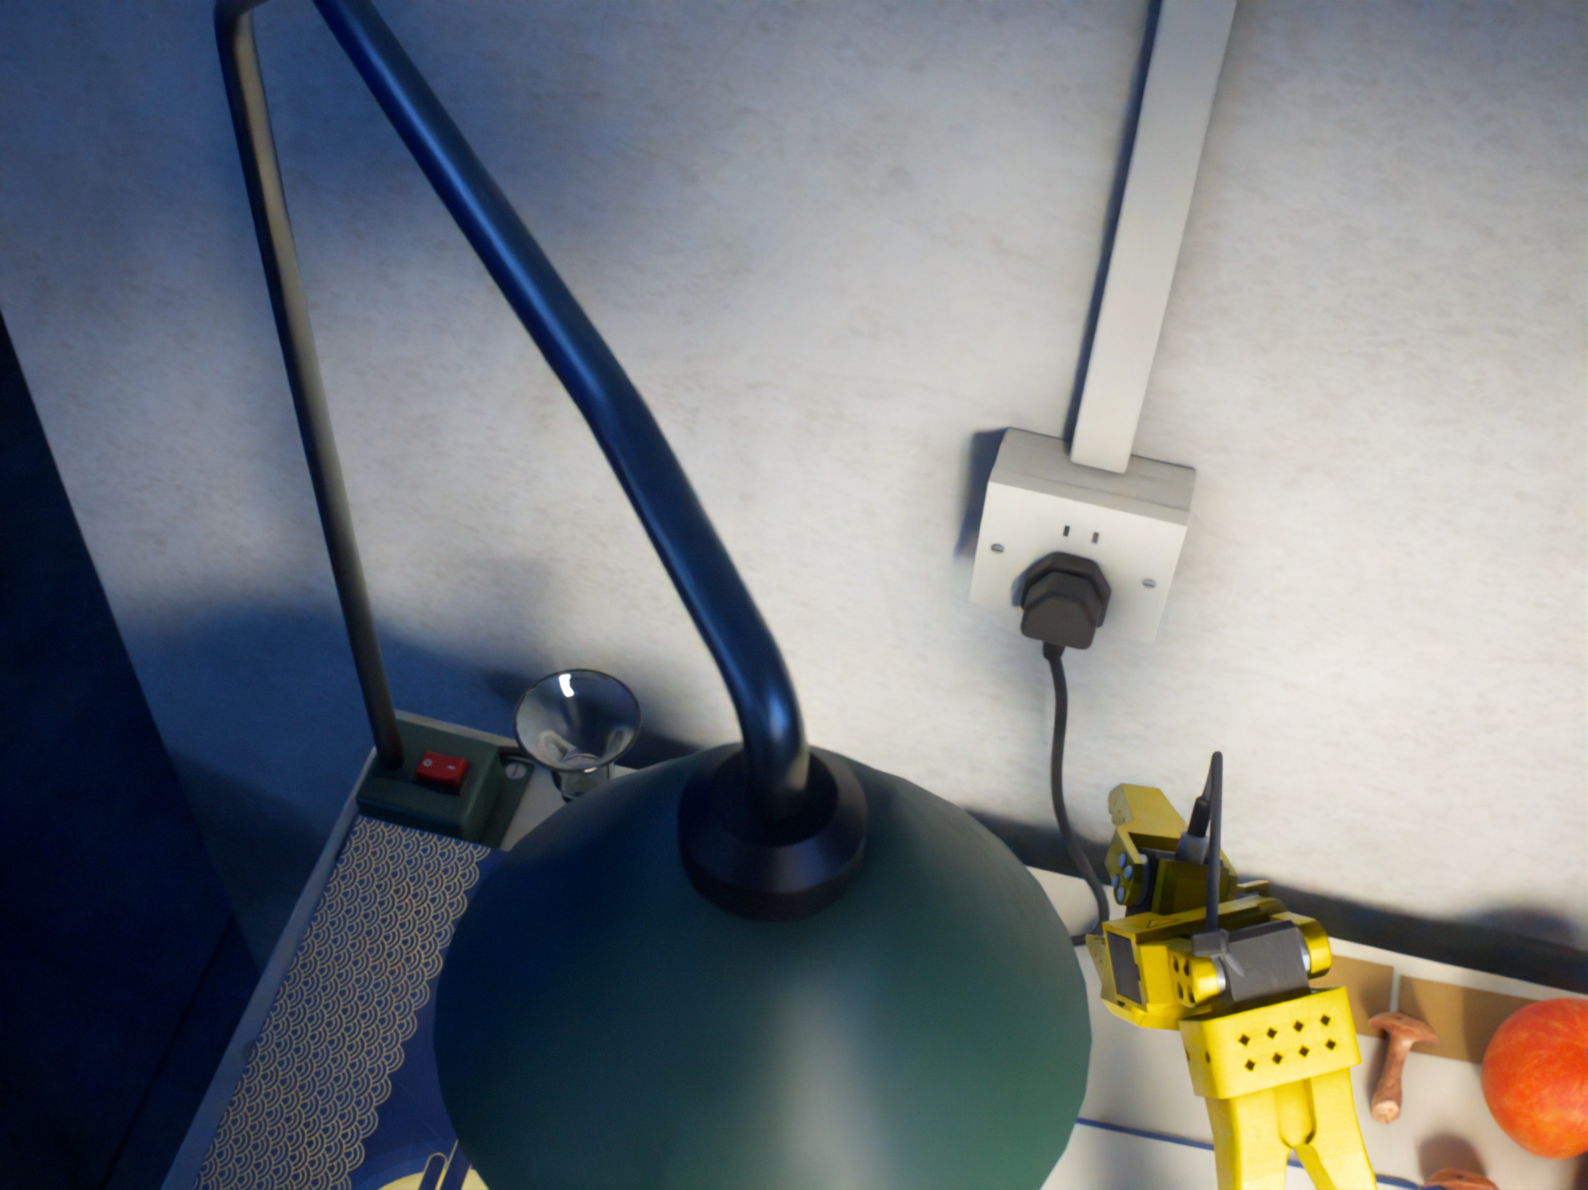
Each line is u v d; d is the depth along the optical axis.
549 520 1.024
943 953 0.467
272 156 0.709
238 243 0.919
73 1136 1.739
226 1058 0.976
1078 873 1.154
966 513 0.934
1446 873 1.058
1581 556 0.845
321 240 0.903
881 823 0.467
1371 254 0.751
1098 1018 1.010
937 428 0.894
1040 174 0.766
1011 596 0.915
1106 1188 0.950
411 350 0.948
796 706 0.417
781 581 1.012
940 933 0.466
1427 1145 0.969
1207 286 0.787
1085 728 1.041
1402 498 0.849
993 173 0.772
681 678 1.105
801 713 0.419
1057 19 0.707
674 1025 0.451
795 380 0.894
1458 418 0.804
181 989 1.839
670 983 0.449
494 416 0.970
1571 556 0.847
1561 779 0.969
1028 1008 0.500
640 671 1.110
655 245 0.851
